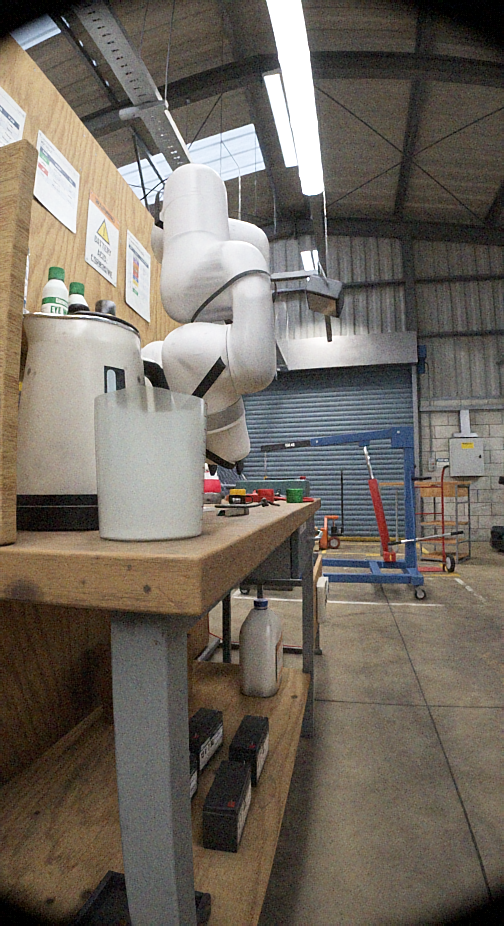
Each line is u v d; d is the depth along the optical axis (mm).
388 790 1205
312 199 2163
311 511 1116
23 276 295
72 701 1210
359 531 7362
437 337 7471
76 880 624
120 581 253
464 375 7350
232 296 442
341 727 1588
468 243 7382
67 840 722
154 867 262
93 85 4801
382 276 7747
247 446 516
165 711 265
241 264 440
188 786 294
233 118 5752
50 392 409
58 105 1131
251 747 919
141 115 2103
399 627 2775
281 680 1477
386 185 6938
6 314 281
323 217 7858
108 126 4984
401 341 7139
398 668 2124
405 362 7113
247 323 429
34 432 406
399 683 1951
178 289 458
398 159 6277
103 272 1423
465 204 7046
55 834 734
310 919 766
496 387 7222
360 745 1460
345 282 7883
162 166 6501
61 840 720
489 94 4652
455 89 4726
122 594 252
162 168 6545
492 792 1144
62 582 261
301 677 1499
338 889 850
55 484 395
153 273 1824
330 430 7583
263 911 795
